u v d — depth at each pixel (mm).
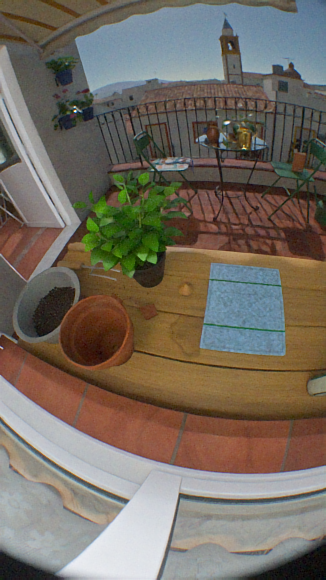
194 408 313
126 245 349
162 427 255
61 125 1459
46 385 326
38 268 1737
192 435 237
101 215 375
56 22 456
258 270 486
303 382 283
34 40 569
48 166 1530
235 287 469
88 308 393
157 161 1731
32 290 511
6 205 3295
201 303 465
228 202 1839
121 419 272
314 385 246
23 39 492
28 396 309
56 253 1824
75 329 368
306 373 293
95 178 2213
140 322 463
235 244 1460
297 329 362
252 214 1661
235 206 1778
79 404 297
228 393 318
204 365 369
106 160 2365
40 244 2012
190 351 395
